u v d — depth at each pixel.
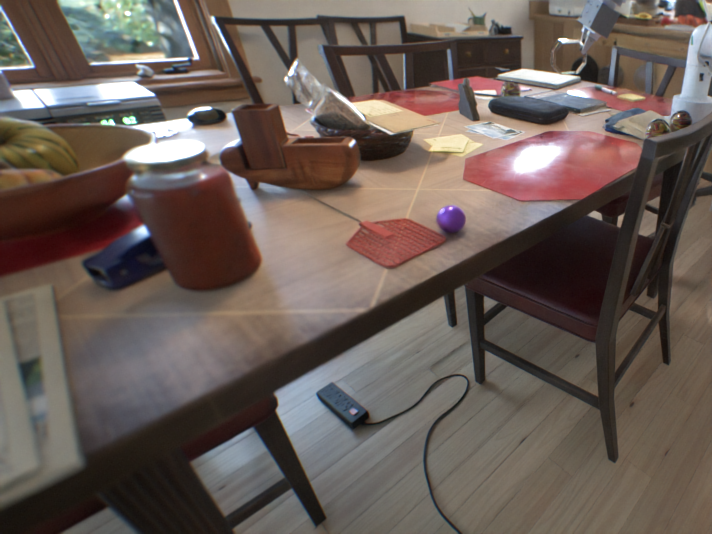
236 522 0.790
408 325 1.510
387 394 1.254
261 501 0.814
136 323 0.443
